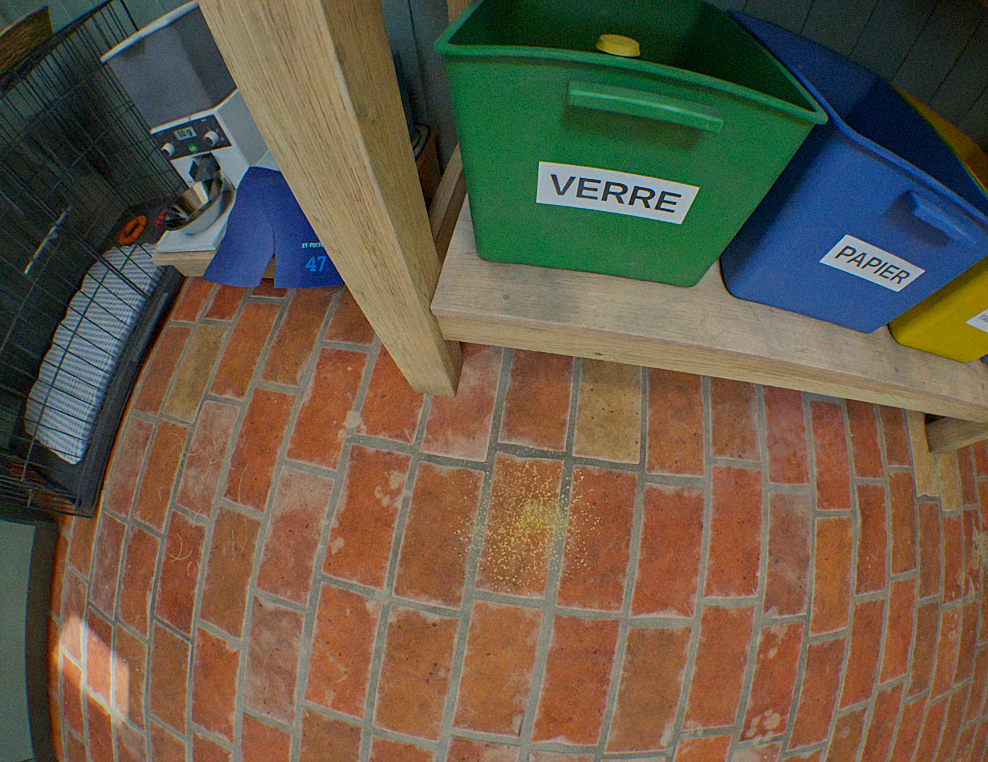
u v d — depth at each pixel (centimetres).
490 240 36.0
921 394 33.8
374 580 48.4
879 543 46.2
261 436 57.1
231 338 65.1
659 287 38.3
